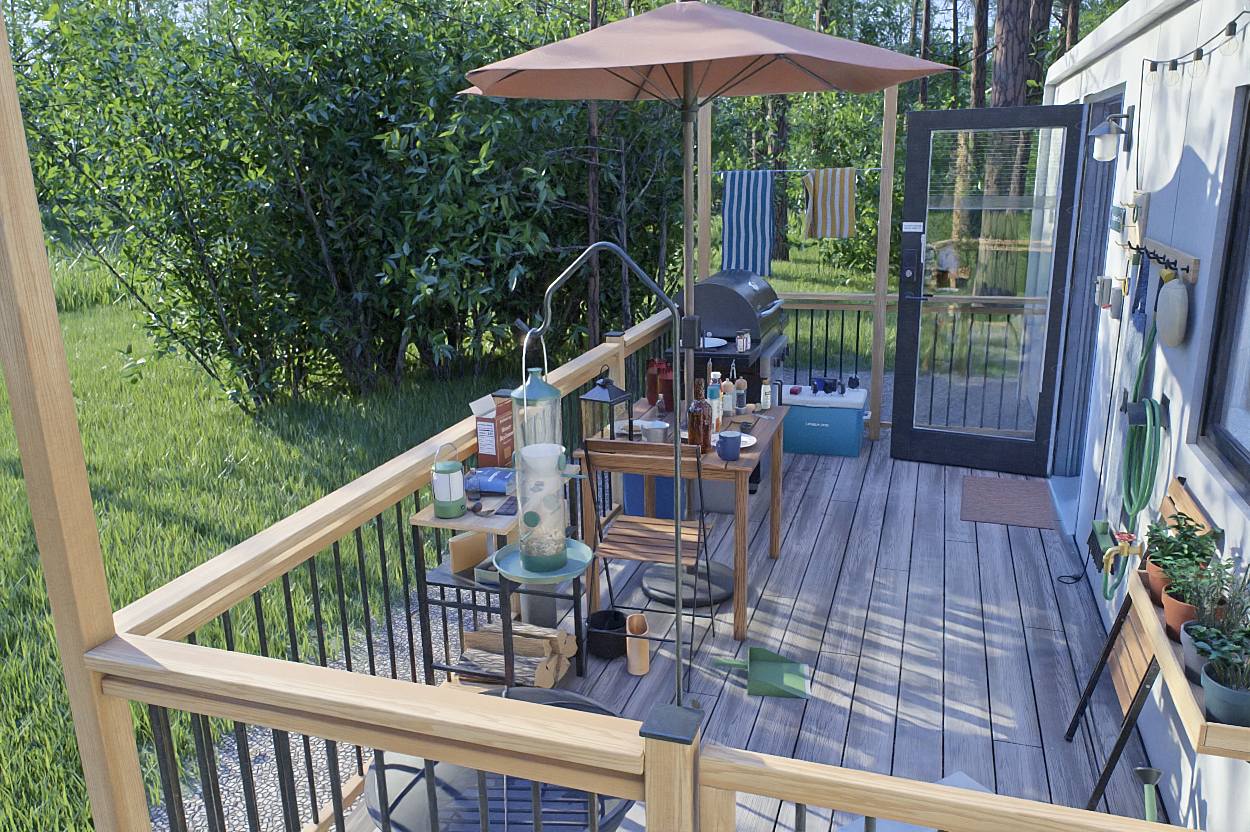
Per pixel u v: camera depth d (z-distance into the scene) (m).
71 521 1.680
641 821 2.616
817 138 28.878
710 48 2.833
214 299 7.781
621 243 7.351
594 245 1.289
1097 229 4.983
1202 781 2.335
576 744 1.418
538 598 3.444
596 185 7.726
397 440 6.508
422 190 7.443
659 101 7.284
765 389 4.148
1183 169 2.915
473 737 1.475
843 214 5.803
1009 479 5.326
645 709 3.186
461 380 8.330
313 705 1.566
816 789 1.335
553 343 8.608
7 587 4.294
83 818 2.764
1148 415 2.897
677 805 1.396
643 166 8.254
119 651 1.726
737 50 2.739
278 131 6.433
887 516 4.836
